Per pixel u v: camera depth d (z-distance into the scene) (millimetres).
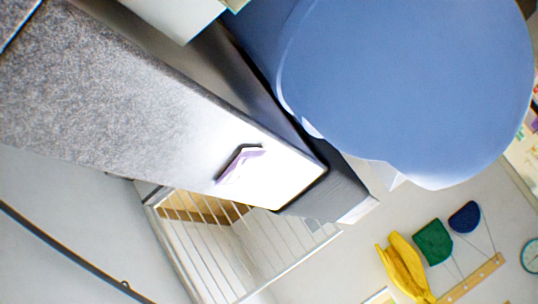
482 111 530
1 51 309
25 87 354
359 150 621
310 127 750
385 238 2864
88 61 381
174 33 502
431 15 509
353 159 3076
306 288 3001
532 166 7049
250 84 1041
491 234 2575
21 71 337
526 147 7167
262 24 681
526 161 7055
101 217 2016
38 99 376
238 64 1117
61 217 1745
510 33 521
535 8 2227
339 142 641
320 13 586
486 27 507
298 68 641
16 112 370
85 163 502
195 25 511
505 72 520
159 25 477
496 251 2535
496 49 510
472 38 504
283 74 686
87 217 1916
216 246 2895
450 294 2581
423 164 590
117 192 2303
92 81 405
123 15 502
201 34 940
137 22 537
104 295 1645
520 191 2550
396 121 556
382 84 543
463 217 2594
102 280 1703
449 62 509
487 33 507
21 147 410
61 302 1405
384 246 2854
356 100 573
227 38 1349
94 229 1902
